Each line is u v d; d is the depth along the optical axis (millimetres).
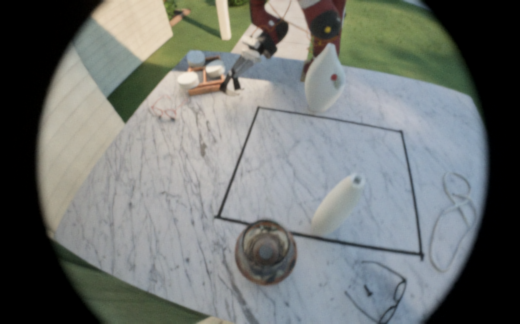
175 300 511
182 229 625
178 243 600
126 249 587
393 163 749
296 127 863
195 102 972
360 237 599
